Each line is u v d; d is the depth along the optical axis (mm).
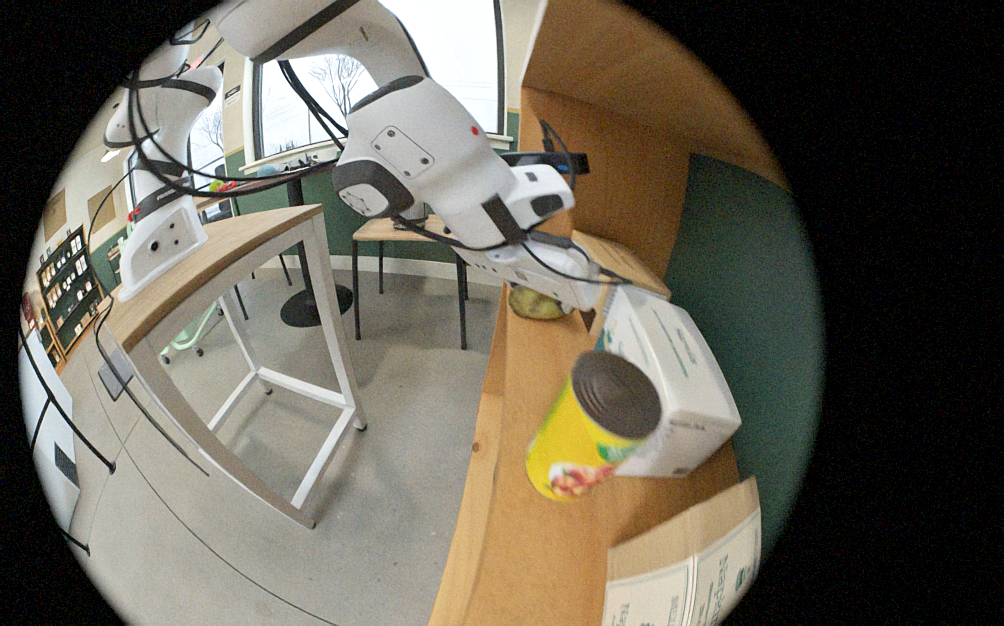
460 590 405
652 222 367
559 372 291
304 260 1209
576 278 193
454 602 383
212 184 747
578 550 145
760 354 132
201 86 135
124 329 156
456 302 1411
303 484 576
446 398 957
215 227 436
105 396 801
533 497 188
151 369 184
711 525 56
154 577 262
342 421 725
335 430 702
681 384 140
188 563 389
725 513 55
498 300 1434
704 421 118
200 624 220
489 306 1388
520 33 489
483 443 692
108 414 715
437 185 193
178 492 575
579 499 180
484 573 144
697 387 136
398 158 173
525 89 285
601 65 105
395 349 1146
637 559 97
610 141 298
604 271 192
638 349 195
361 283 1575
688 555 54
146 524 415
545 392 270
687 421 126
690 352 167
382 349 1146
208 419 835
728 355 213
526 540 160
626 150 295
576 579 126
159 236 242
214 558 445
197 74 106
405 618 418
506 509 182
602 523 158
